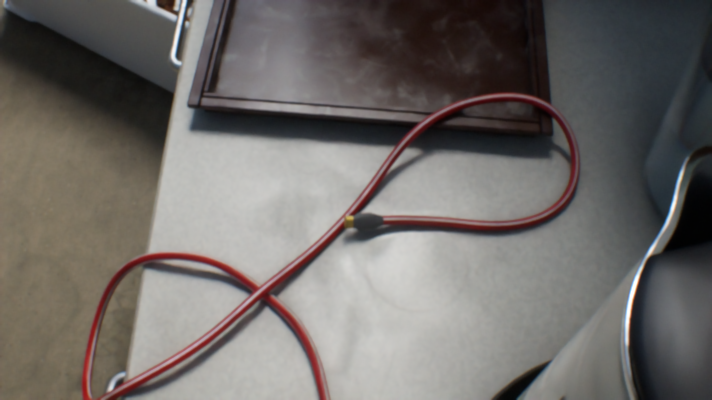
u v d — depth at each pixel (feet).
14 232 4.912
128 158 5.244
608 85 1.937
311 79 1.915
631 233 1.704
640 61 1.984
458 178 1.779
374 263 1.659
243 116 1.867
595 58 1.986
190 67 1.949
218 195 1.746
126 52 5.519
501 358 1.544
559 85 1.934
